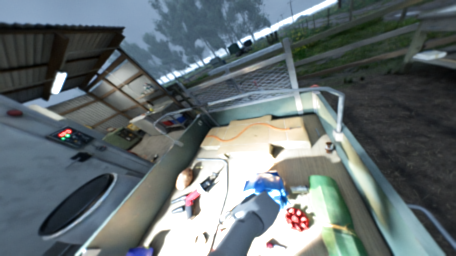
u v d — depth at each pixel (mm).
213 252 244
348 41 3862
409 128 1131
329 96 1988
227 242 264
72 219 663
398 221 324
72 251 1219
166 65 48318
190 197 847
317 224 533
